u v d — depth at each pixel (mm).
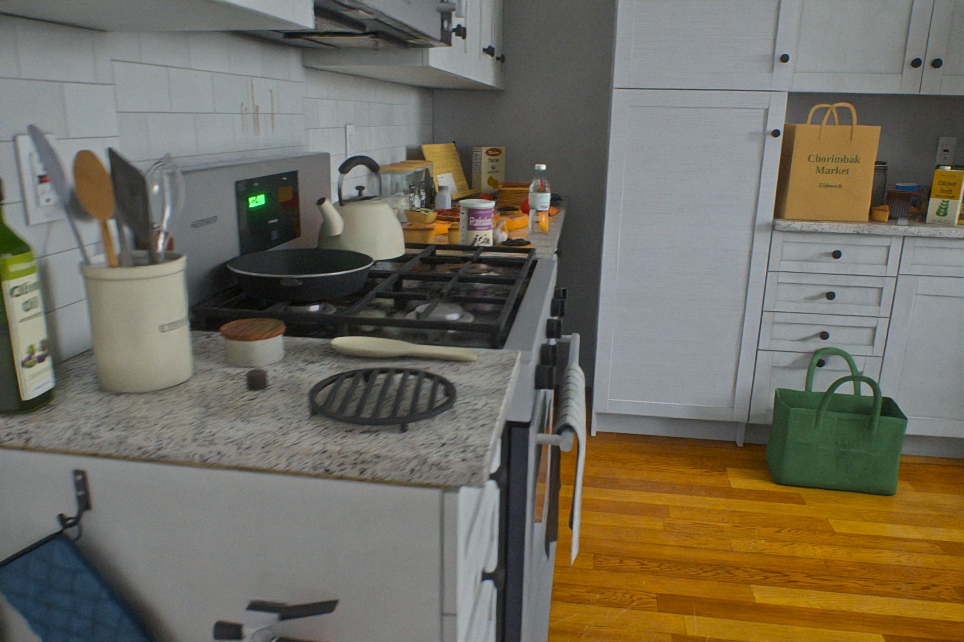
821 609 1955
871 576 2101
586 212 3349
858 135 2580
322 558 817
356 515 795
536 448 1246
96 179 828
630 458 2821
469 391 946
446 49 1947
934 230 2559
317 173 1767
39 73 949
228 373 996
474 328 1145
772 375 2826
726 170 2649
